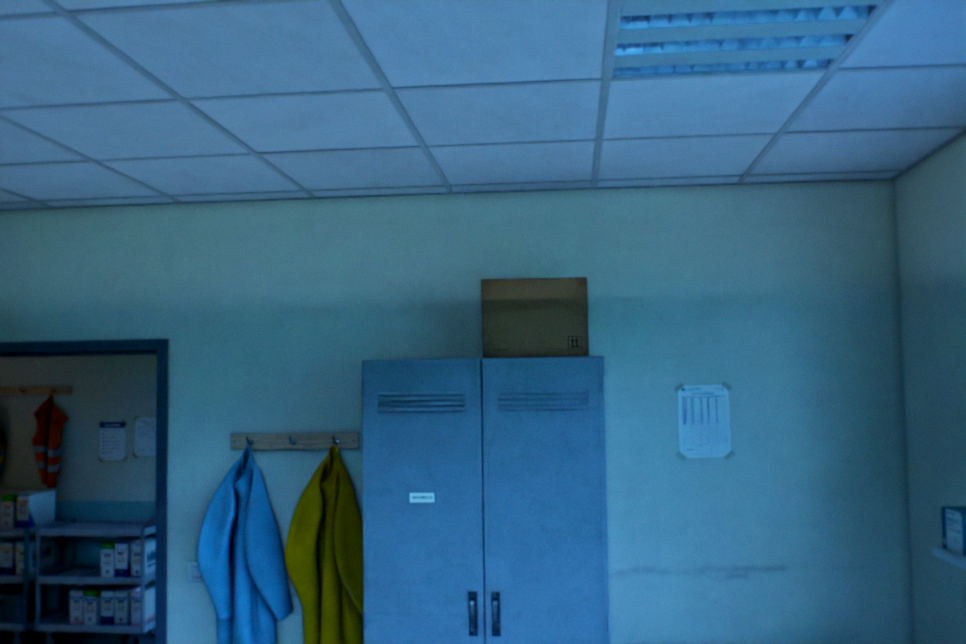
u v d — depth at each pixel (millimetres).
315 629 3675
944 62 2319
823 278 3656
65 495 7039
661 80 2438
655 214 3738
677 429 3672
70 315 3950
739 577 3611
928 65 2341
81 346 3925
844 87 2512
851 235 3657
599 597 3207
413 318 3805
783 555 3600
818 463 3611
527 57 2258
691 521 3643
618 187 3740
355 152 3138
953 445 3126
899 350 3610
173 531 3842
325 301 3845
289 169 3366
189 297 3903
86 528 6638
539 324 3366
